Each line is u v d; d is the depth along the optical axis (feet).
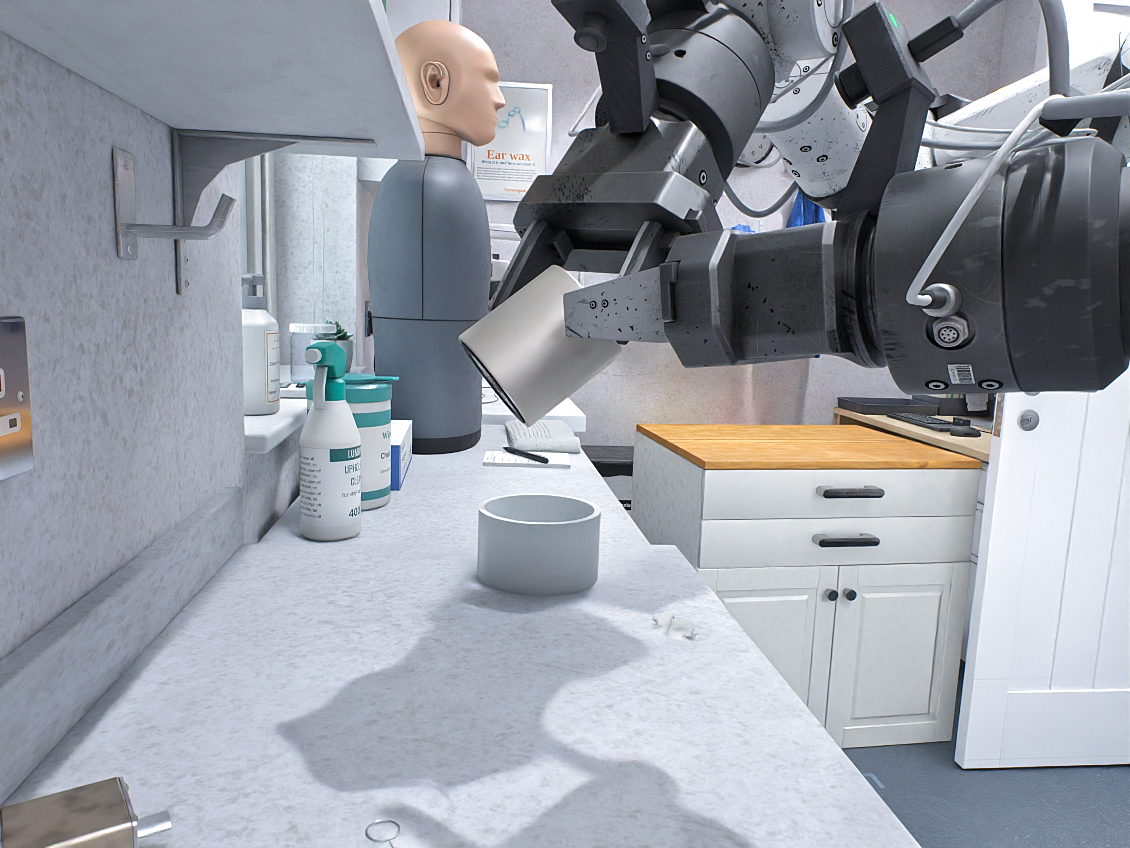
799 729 1.702
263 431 3.089
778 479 6.732
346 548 2.794
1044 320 0.882
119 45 1.471
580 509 2.678
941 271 0.927
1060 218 0.859
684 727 1.694
